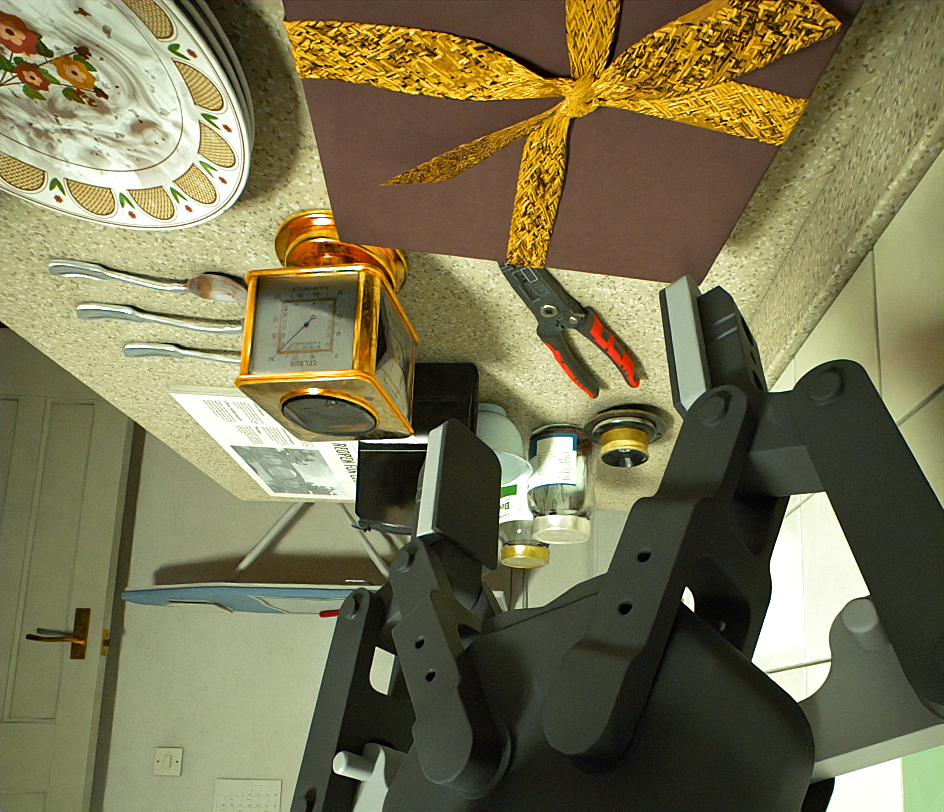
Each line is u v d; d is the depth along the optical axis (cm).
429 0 22.3
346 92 25.7
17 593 194.9
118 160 33.3
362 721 14.8
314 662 211.8
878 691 8.7
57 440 203.5
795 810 8.6
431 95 25.6
